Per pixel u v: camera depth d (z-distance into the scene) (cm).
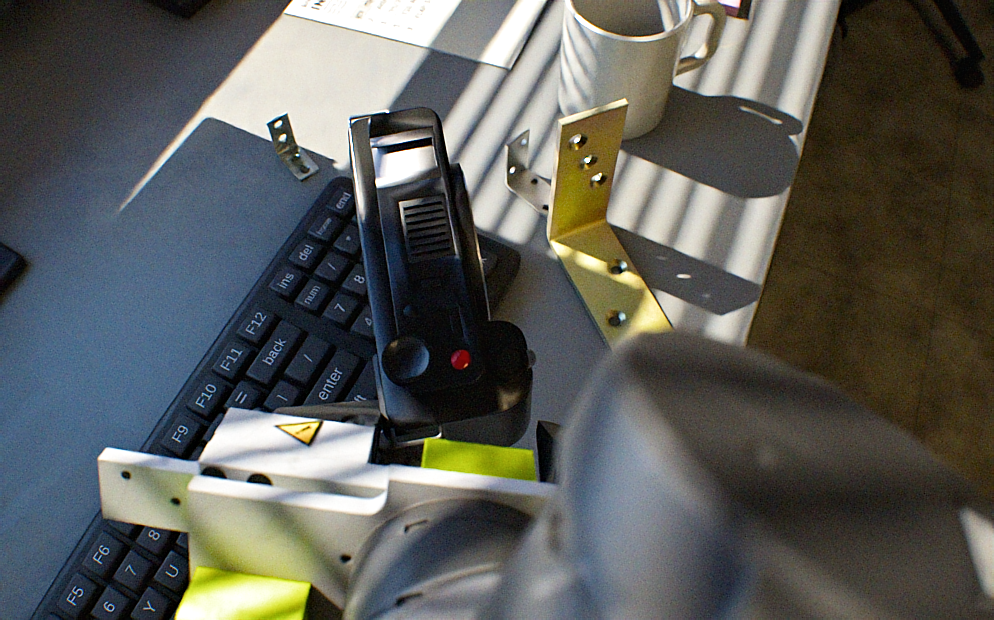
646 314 47.9
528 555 8.4
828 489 7.1
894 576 6.0
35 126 57.0
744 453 7.0
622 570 6.5
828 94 159.3
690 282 49.7
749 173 54.1
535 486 19.3
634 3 53.7
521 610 7.9
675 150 55.1
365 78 58.8
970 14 174.4
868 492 7.6
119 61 60.4
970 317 132.6
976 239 141.0
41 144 56.1
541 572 7.9
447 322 26.3
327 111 57.1
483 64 59.4
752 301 49.0
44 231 52.0
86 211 52.8
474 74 58.9
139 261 50.7
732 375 9.0
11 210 53.0
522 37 60.6
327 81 58.7
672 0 51.3
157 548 39.0
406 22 61.6
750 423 7.8
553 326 48.2
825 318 132.7
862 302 134.2
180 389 44.1
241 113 57.1
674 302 49.0
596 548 6.8
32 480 43.1
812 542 5.9
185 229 52.0
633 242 51.2
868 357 128.9
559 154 43.6
